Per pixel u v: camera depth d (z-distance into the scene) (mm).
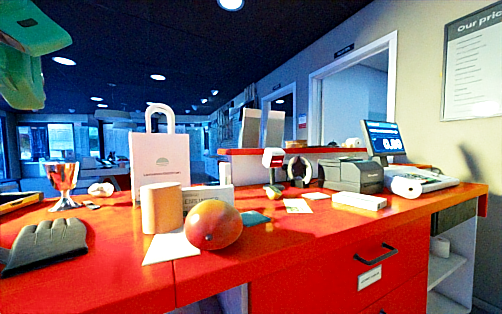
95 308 207
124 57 2673
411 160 1465
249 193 721
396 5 1515
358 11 1801
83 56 2634
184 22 1944
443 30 1273
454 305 906
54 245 318
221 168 617
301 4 1715
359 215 478
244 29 2068
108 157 4810
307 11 1804
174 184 415
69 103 5295
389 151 930
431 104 1344
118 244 344
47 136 6718
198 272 264
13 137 6495
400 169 910
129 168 3455
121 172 3088
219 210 308
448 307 896
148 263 283
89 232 394
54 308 206
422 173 884
